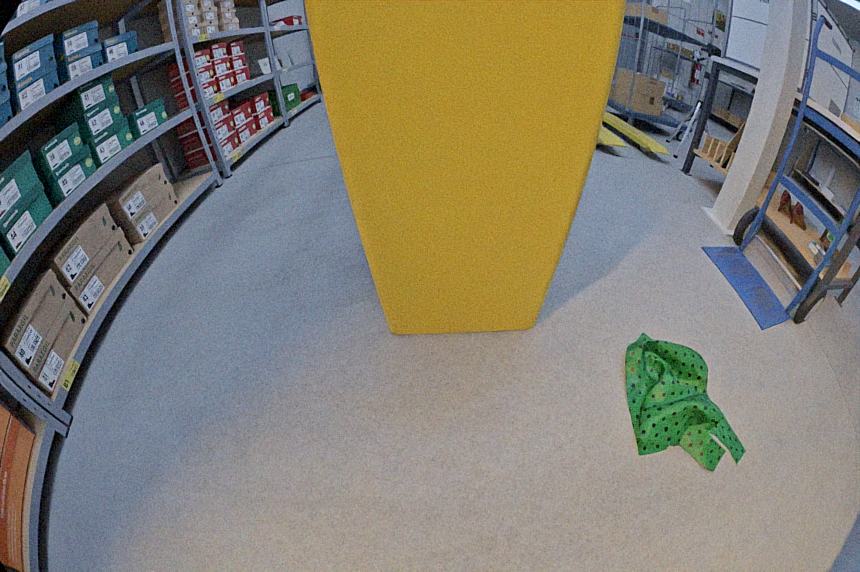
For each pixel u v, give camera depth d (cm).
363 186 40.0
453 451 50.5
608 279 78.6
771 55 41.6
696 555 29.7
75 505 26.2
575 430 51.6
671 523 35.8
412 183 40.1
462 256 50.6
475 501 44.3
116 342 65.8
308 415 55.2
